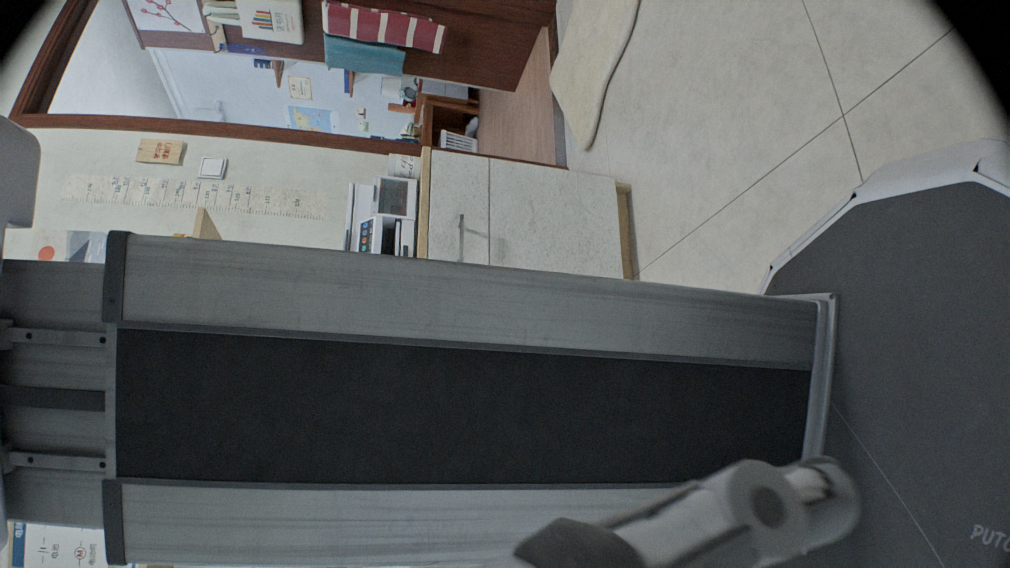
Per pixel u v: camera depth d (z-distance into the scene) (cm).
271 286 37.5
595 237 135.2
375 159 177.2
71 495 36.0
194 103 431.8
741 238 98.7
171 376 36.2
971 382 35.2
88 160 151.9
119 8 297.9
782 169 87.9
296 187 167.5
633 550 6.7
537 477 43.6
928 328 39.3
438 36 235.5
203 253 36.2
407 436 40.7
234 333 37.0
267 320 37.6
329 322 38.7
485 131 363.7
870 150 69.5
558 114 209.5
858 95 71.1
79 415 35.8
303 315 38.2
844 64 73.3
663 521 7.5
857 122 71.6
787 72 85.9
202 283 36.3
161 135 160.2
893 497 41.4
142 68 352.9
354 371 39.4
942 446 37.3
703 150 111.7
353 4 224.2
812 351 49.7
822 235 51.1
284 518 38.9
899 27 62.0
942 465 37.2
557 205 134.8
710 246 108.4
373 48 243.4
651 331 45.1
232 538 38.1
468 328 41.2
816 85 79.4
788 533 7.5
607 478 45.2
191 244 35.9
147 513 36.5
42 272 34.4
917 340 40.3
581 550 6.4
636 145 142.8
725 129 104.0
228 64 389.9
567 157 197.2
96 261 145.4
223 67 392.7
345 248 123.9
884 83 66.3
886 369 43.2
